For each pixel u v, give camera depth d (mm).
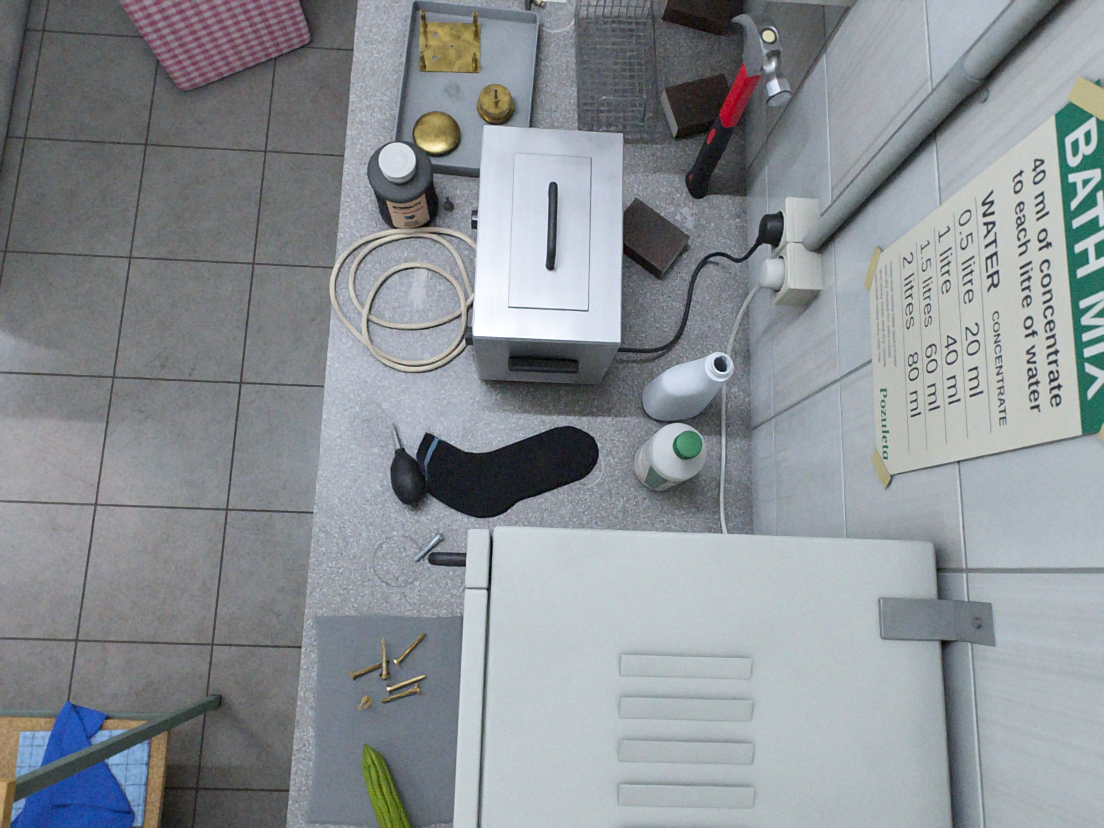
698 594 580
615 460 1073
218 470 1944
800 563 588
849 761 562
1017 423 517
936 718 571
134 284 2023
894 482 683
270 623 1881
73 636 1853
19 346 1978
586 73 1174
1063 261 480
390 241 1117
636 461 1046
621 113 1174
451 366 1087
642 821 548
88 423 1950
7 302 1998
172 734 1823
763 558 587
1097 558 446
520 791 548
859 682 573
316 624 1012
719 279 1131
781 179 1007
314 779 977
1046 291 494
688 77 1191
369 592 1024
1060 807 467
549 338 882
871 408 732
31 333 1986
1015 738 510
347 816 970
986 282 557
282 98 2143
